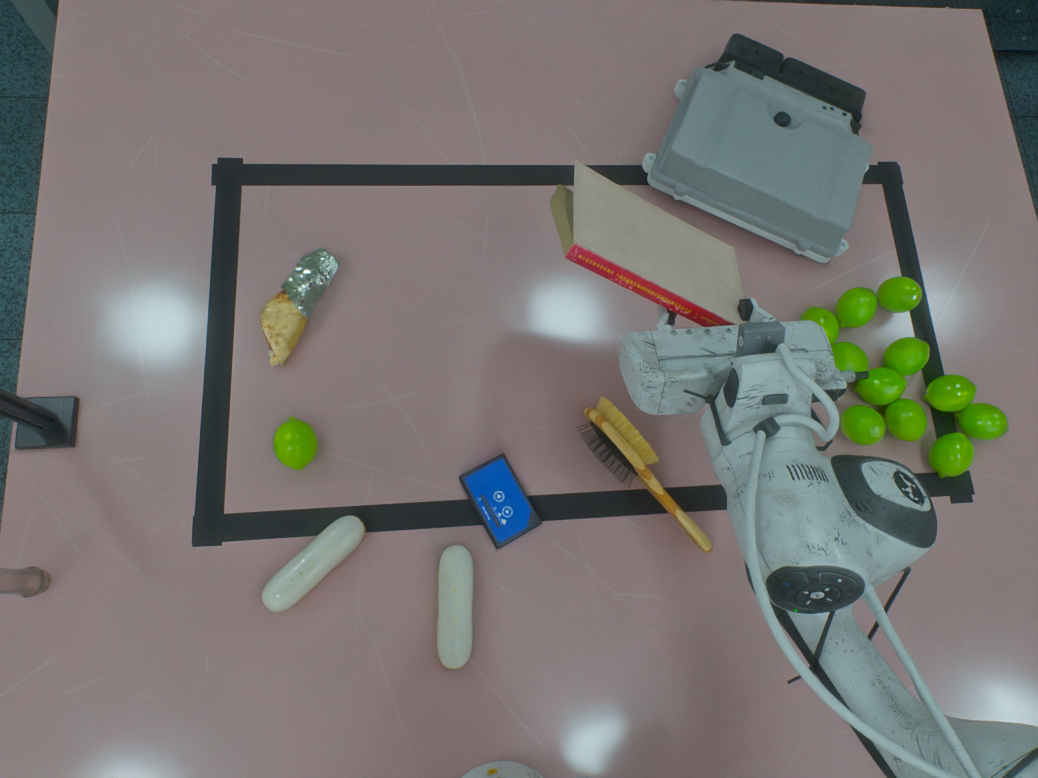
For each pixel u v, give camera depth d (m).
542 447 0.955
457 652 0.843
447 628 0.849
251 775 0.816
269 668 0.846
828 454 1.003
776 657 0.922
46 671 0.818
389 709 0.851
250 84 1.040
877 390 0.990
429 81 1.078
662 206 1.072
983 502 1.013
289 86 1.047
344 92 1.055
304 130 1.031
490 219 1.032
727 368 0.678
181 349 0.930
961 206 1.139
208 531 0.877
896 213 1.120
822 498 0.570
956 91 1.197
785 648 0.501
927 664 0.944
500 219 1.034
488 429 0.952
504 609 0.896
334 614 0.870
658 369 0.684
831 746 0.903
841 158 1.032
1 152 1.892
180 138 1.005
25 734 0.800
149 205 0.974
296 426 0.876
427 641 0.875
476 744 0.853
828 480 0.589
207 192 0.989
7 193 1.866
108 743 0.807
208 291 0.954
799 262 1.077
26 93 1.942
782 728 0.901
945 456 0.978
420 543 0.904
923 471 1.014
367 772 0.831
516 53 1.110
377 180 1.025
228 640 0.849
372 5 1.100
